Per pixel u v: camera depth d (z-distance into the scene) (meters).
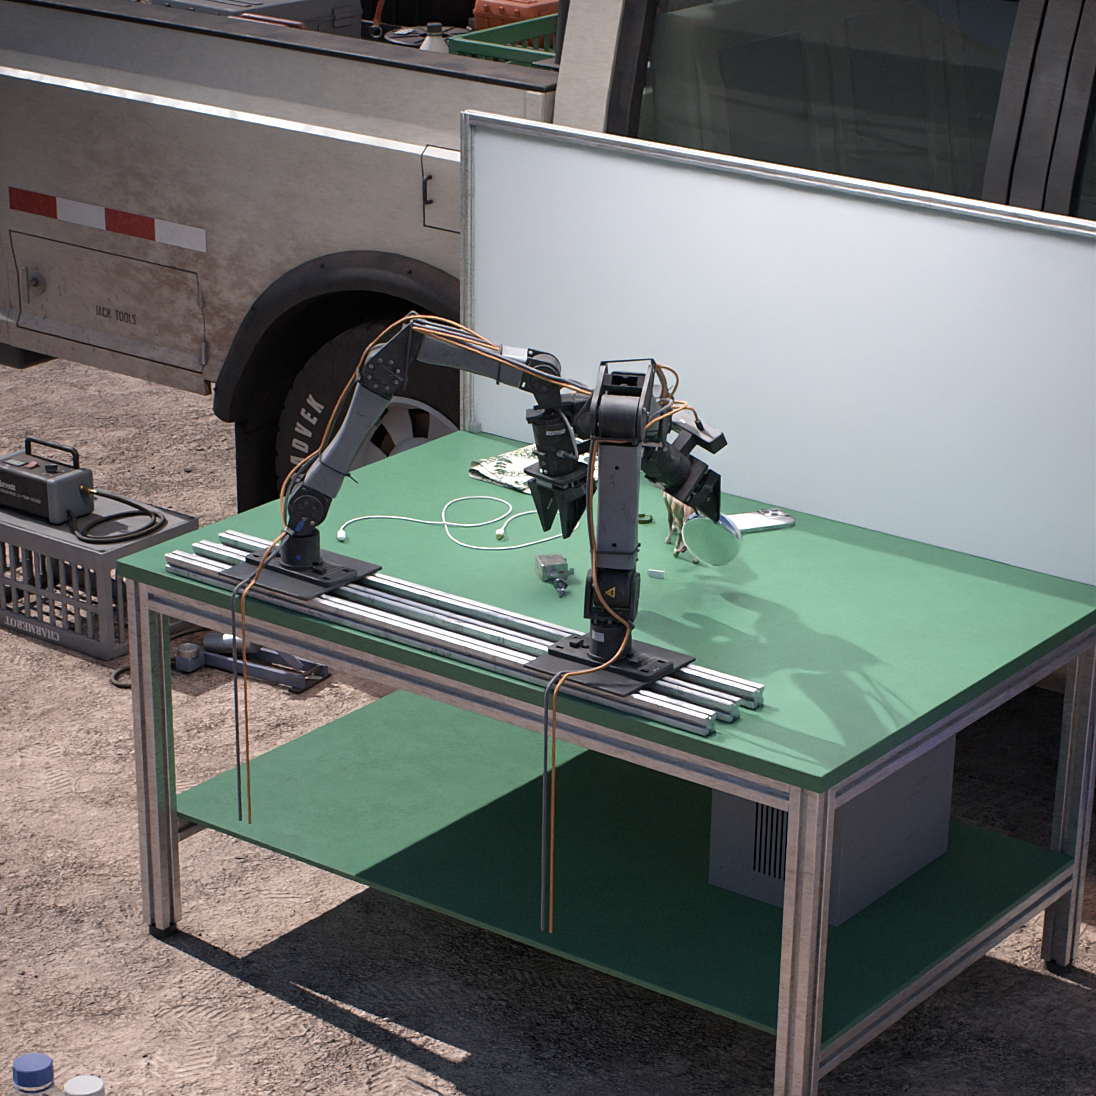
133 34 6.206
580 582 4.853
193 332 6.364
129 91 6.225
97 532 6.352
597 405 4.307
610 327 5.318
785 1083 4.413
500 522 5.113
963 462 4.969
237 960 5.104
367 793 5.190
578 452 4.717
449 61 5.816
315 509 4.693
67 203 6.435
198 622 4.841
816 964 4.337
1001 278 4.809
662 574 4.876
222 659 6.281
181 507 7.257
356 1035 4.874
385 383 4.608
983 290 4.837
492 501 5.214
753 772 4.234
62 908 5.267
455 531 5.065
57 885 5.350
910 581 4.895
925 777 4.886
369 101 5.876
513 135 5.306
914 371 4.967
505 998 5.002
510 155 5.324
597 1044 4.866
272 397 6.433
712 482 4.688
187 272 6.291
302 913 5.273
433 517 5.128
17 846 5.492
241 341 6.234
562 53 5.595
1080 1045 4.901
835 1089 4.751
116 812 5.638
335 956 5.126
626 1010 4.975
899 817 4.845
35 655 6.354
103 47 6.263
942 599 4.822
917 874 4.948
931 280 4.889
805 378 5.103
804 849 4.253
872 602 4.801
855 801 4.699
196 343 6.370
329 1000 4.981
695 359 5.229
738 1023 4.943
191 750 5.915
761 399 5.173
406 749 5.369
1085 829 5.033
